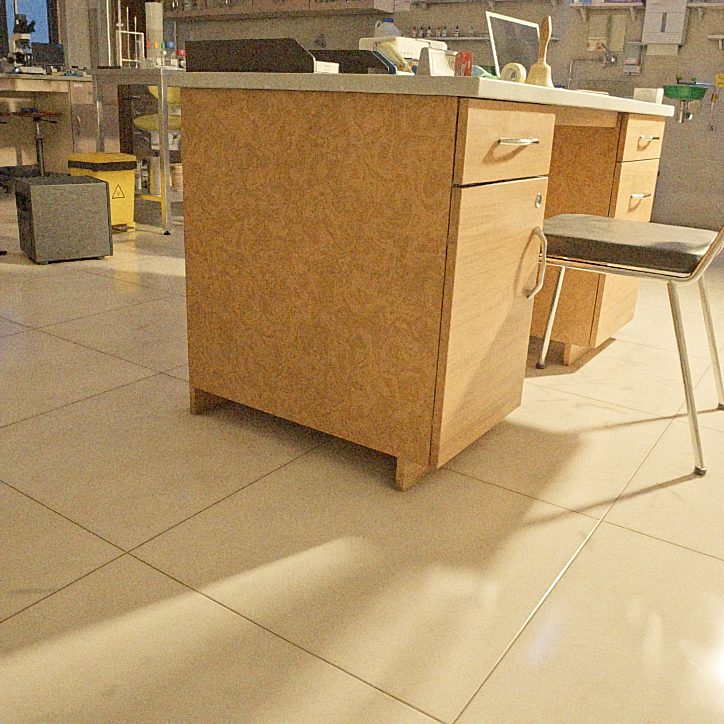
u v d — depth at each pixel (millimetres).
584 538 1289
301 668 960
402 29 6090
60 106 5646
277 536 1254
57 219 3091
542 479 1492
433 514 1346
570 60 5390
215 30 7222
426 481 1464
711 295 3160
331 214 1349
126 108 8632
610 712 905
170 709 881
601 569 1201
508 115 1276
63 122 5673
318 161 1335
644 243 1532
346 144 1292
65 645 974
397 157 1241
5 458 1468
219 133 1454
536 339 2414
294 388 1513
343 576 1156
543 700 922
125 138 8720
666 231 1719
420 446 1368
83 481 1398
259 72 1377
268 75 1337
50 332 2255
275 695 912
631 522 1346
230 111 1423
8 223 4093
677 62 4983
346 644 1008
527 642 1026
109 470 1444
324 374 1457
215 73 1408
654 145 2184
